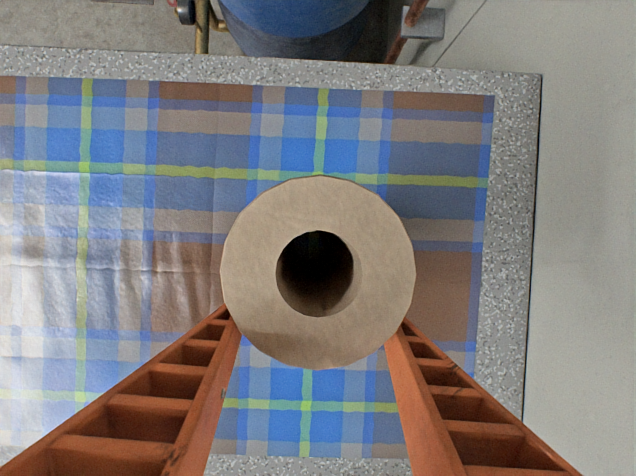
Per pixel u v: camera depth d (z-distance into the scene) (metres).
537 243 0.383
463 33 0.590
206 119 0.369
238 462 0.382
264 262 0.125
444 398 0.103
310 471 0.384
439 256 0.381
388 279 0.127
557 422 0.341
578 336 0.320
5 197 0.366
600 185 0.303
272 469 0.383
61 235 0.369
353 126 0.374
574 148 0.334
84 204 0.369
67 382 0.373
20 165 0.365
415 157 0.377
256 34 0.865
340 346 0.127
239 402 0.379
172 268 0.371
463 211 0.380
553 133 0.364
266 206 0.125
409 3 0.927
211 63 0.369
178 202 0.371
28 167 0.366
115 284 0.371
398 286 0.127
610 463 0.281
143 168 0.369
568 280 0.335
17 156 0.365
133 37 1.250
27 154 0.365
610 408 0.284
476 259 0.382
